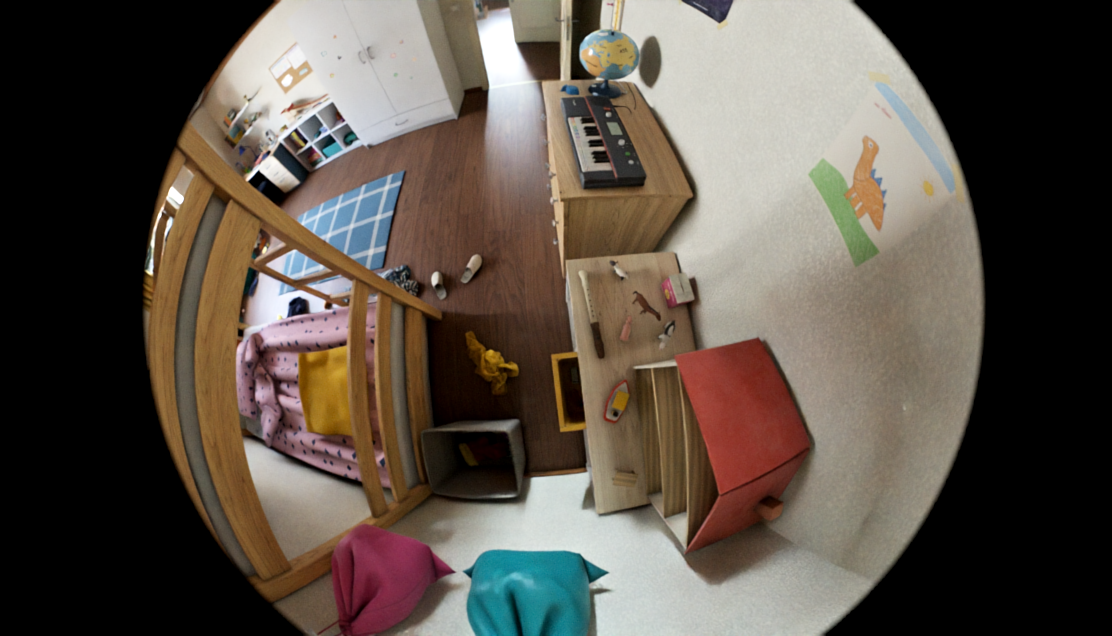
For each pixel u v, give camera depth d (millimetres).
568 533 633
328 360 883
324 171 1890
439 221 1627
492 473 1116
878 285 191
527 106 1974
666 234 1044
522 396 1343
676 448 613
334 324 973
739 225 569
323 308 1462
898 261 141
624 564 433
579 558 361
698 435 464
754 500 330
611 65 683
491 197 1671
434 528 617
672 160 786
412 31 901
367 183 1769
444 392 1340
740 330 624
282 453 817
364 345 743
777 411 383
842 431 246
